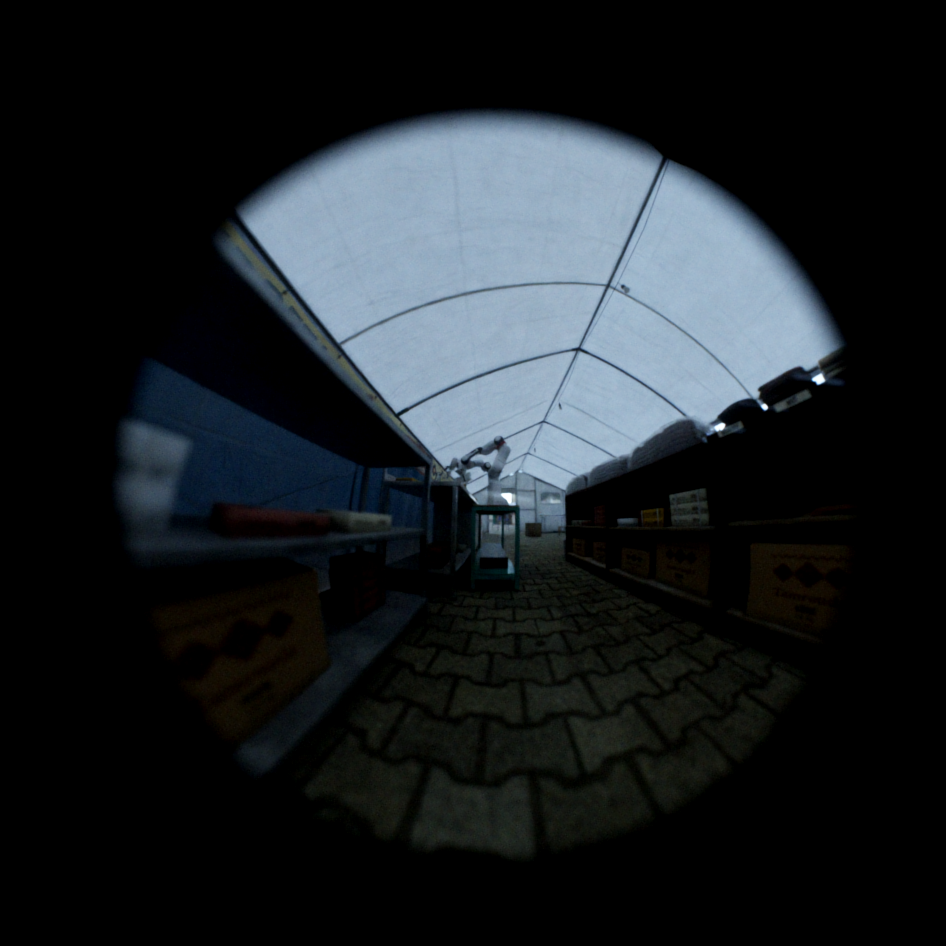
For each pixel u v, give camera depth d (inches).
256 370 5.75
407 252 15.03
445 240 15.04
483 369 62.42
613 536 48.17
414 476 88.07
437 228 12.33
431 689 12.50
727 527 13.42
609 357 64.88
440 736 6.90
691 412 58.94
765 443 10.69
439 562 46.26
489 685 14.04
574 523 78.27
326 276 11.68
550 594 42.36
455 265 20.70
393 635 17.22
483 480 238.09
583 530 83.04
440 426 84.59
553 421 141.45
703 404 49.86
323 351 7.69
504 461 59.74
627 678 11.20
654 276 21.84
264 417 11.30
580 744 5.44
